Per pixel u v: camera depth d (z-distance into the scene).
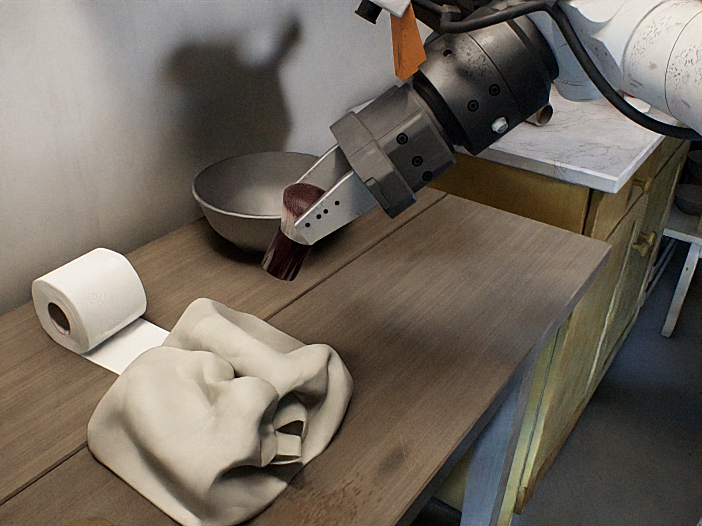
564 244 0.836
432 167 0.455
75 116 0.704
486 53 0.431
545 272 0.776
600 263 0.810
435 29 0.787
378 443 0.539
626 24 0.372
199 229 0.858
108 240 0.798
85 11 0.672
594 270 0.791
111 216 0.790
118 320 0.632
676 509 1.414
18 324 0.672
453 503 1.411
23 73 0.640
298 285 0.744
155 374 0.499
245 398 0.460
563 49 0.442
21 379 0.599
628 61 0.378
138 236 0.836
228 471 0.460
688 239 1.766
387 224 0.877
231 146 0.921
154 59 0.764
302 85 1.004
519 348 0.650
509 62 0.430
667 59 0.350
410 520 0.502
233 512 0.457
